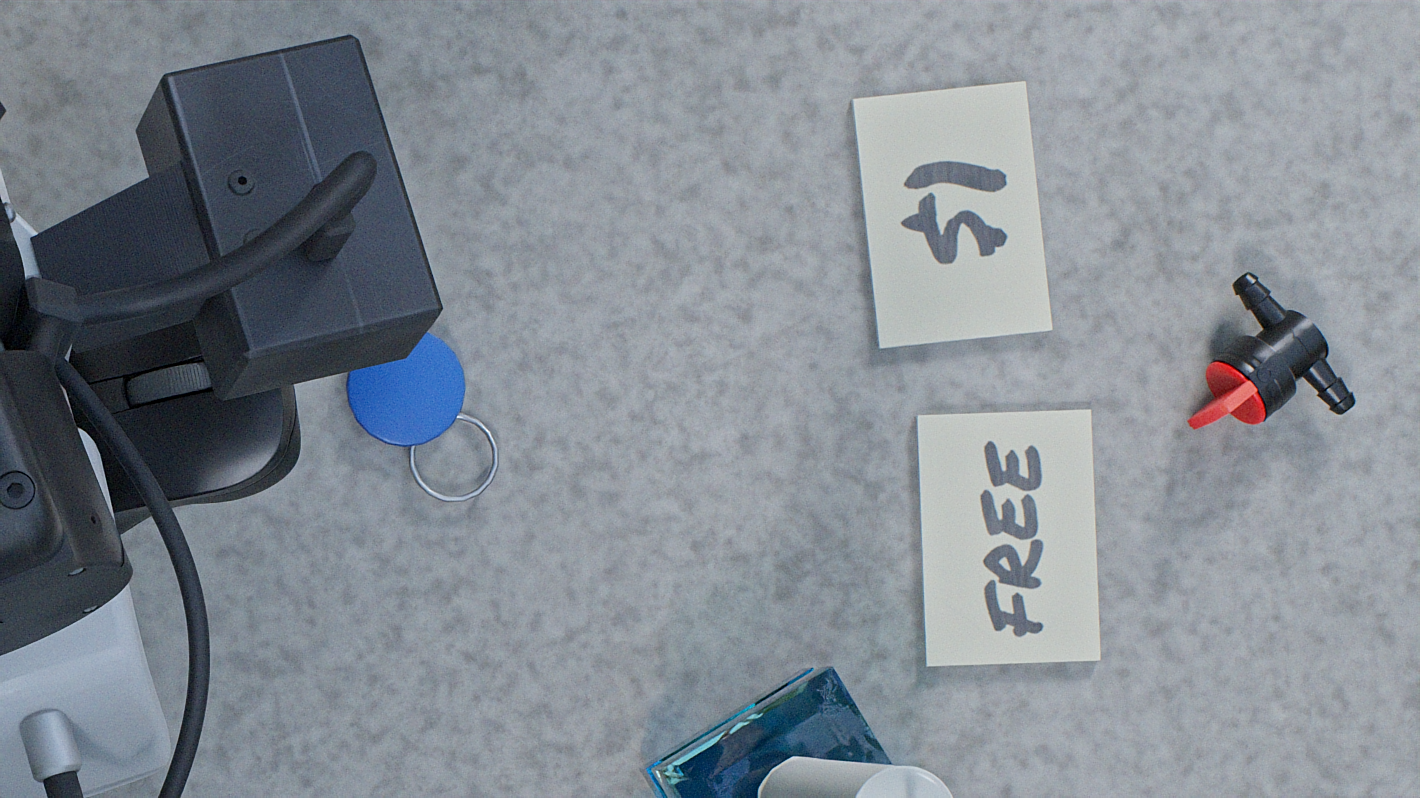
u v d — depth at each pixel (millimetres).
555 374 1101
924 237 1098
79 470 835
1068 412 1097
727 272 1101
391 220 907
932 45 1102
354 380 1096
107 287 911
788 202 1101
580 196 1102
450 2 1103
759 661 1099
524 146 1102
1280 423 1100
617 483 1100
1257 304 1089
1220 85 1101
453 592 1100
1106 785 1098
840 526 1100
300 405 1101
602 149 1102
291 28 1103
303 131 909
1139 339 1100
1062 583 1096
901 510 1100
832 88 1102
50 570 816
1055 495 1096
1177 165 1101
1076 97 1101
